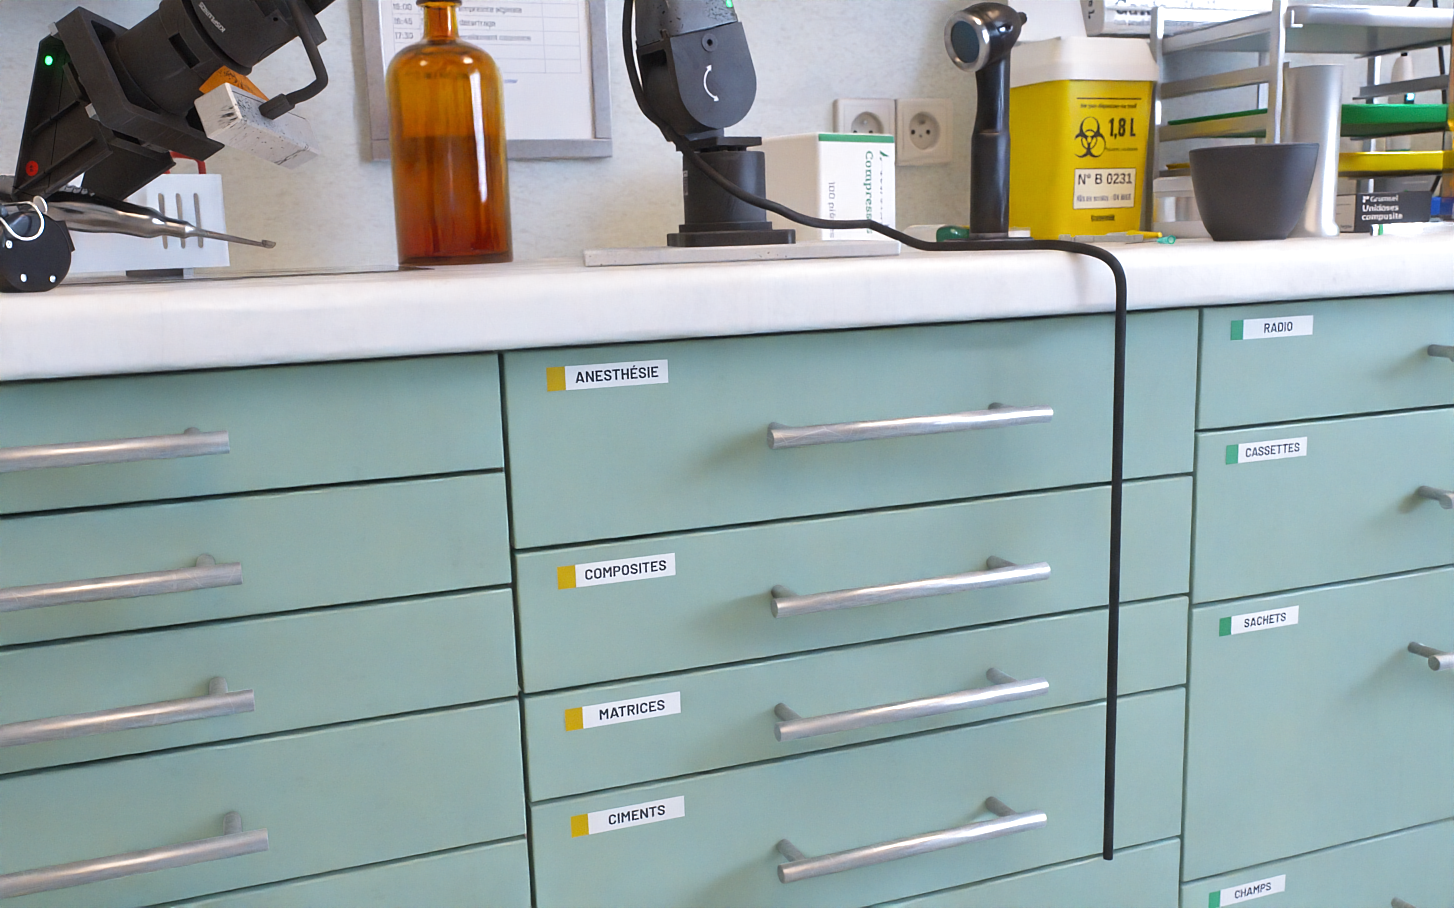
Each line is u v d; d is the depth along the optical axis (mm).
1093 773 954
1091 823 961
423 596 769
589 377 775
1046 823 946
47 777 706
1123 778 965
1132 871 982
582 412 778
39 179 807
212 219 989
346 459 734
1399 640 1041
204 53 785
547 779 807
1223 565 966
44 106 807
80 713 672
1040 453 895
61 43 798
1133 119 1343
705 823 850
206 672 726
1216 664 979
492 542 771
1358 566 1013
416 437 746
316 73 772
